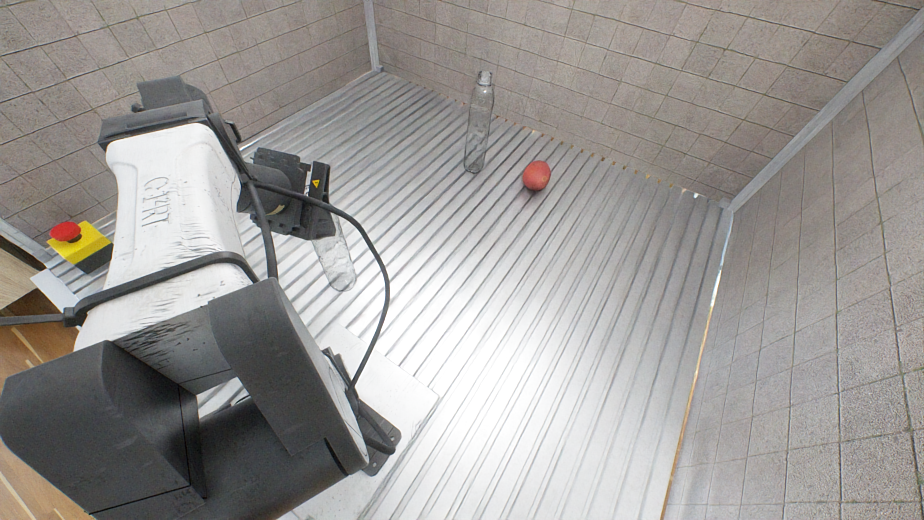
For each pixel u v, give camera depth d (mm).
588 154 945
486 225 773
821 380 353
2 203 606
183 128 235
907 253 340
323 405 151
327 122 983
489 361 599
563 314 646
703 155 804
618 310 670
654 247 755
